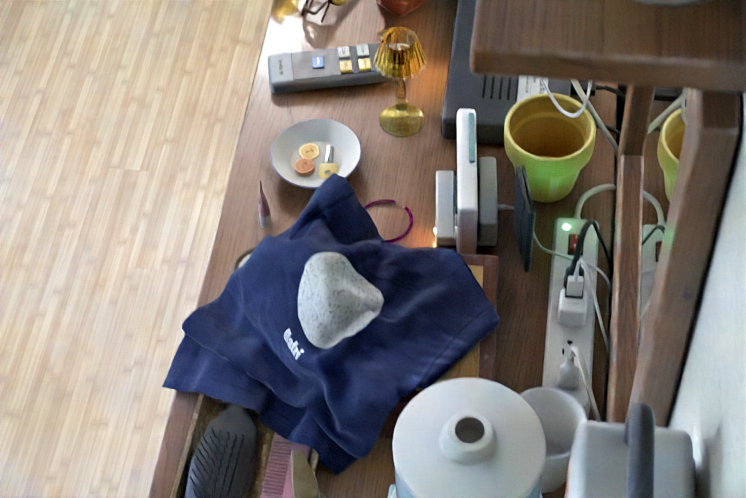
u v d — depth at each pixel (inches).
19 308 104.50
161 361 101.21
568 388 57.24
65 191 111.07
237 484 55.92
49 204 110.34
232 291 60.92
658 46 27.78
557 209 64.72
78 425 98.32
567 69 28.08
